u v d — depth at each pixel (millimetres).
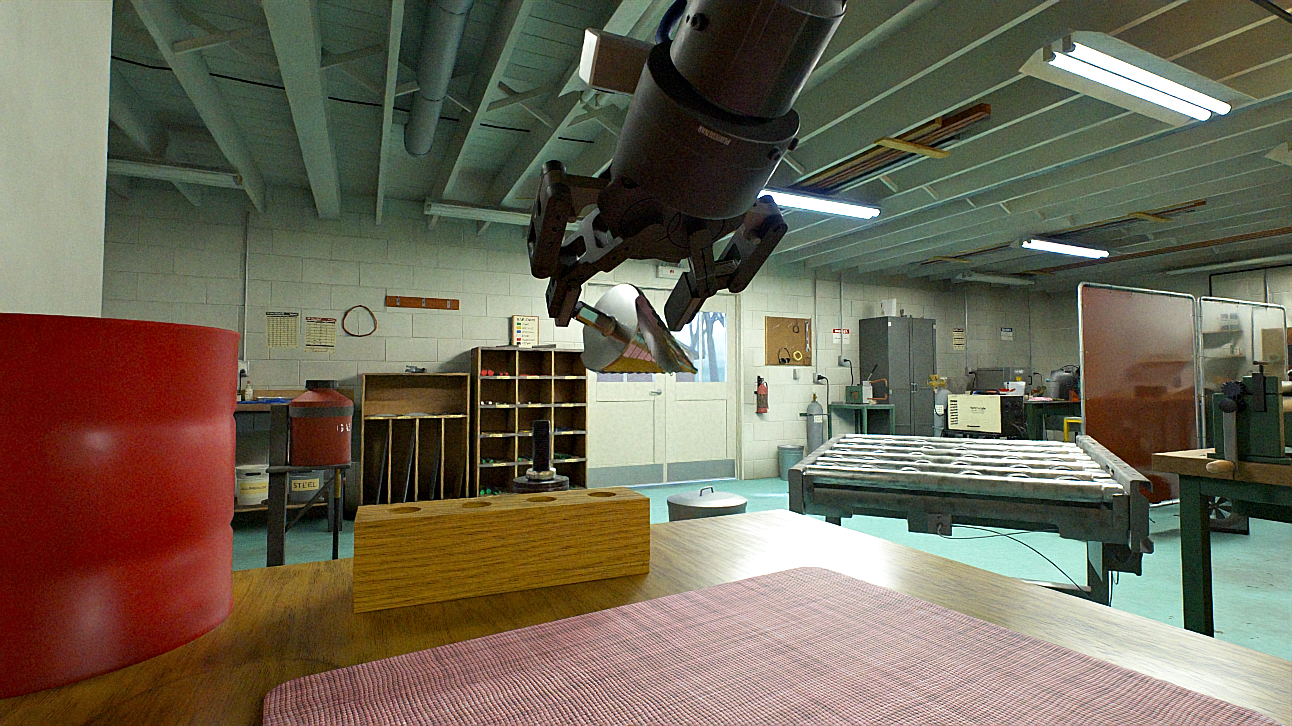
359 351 4947
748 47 230
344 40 2750
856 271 7334
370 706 211
